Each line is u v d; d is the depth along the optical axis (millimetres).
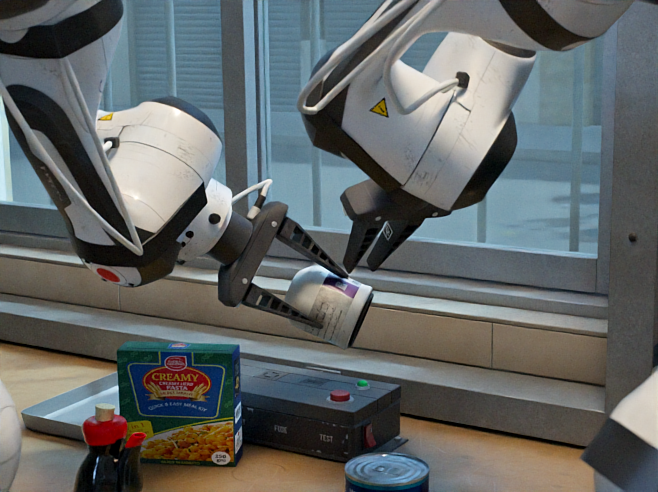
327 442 1355
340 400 1362
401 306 1570
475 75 1044
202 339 1669
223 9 1716
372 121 1018
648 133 1273
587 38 864
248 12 1710
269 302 1295
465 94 1037
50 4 907
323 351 1604
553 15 840
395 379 1492
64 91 958
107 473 1156
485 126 1029
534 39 865
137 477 1158
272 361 1585
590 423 1369
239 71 1720
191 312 1754
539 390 1434
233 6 1706
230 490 1281
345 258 1302
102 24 949
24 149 1012
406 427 1462
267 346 1631
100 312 1821
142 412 1346
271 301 1296
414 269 1671
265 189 1302
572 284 1555
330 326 1338
